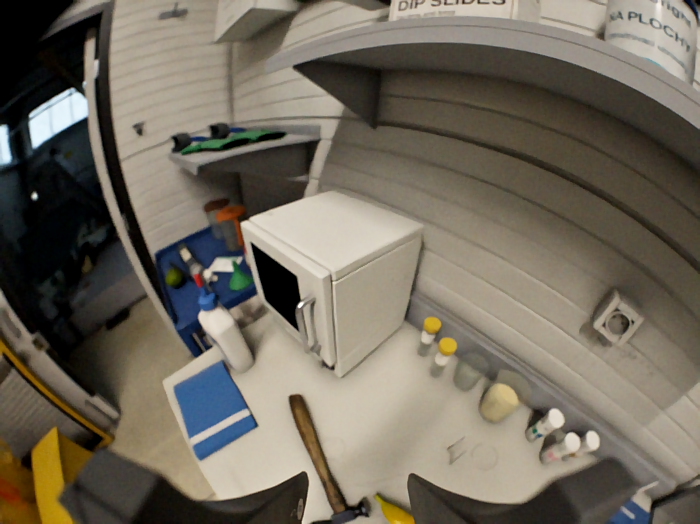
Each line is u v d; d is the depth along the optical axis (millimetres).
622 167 201
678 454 250
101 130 398
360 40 155
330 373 530
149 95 423
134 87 343
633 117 125
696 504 173
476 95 283
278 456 393
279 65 232
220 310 404
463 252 475
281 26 361
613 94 107
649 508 279
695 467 206
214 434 388
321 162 602
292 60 215
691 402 220
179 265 812
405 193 491
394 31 133
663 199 175
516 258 404
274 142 472
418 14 145
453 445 412
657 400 283
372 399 498
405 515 324
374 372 543
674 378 246
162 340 1514
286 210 446
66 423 600
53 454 359
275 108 588
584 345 379
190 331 601
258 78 549
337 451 416
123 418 1026
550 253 354
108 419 918
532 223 351
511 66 168
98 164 460
